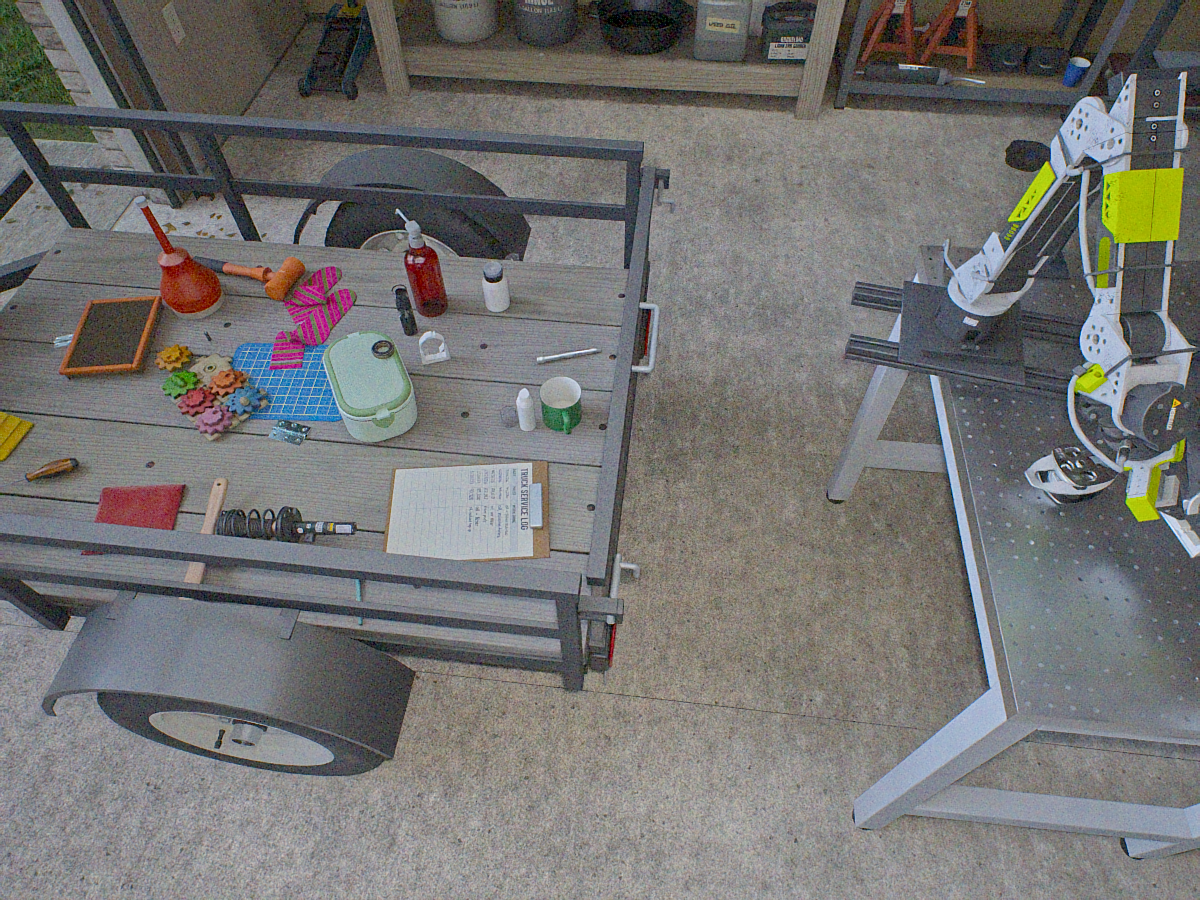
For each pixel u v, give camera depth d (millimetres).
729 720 1705
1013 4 3139
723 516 2008
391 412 1560
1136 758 1653
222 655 1198
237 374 1717
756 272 2547
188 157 2666
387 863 1546
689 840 1567
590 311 1860
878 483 2064
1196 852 1548
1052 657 962
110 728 1704
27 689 1756
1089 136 868
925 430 2165
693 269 2558
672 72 3007
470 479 1575
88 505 1549
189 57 2730
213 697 1164
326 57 3105
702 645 1806
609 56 3043
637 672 1769
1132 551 1049
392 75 3111
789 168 2876
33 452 1626
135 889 1523
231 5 2948
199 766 1656
